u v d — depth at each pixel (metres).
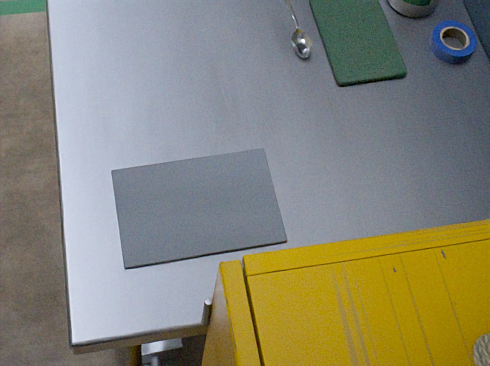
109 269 0.912
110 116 1.026
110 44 1.090
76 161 0.985
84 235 0.932
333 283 0.643
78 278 0.903
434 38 1.119
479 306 0.642
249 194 0.972
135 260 0.913
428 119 1.064
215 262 0.927
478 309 0.641
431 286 0.649
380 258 0.659
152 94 1.050
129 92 1.049
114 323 0.878
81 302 0.888
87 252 0.921
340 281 0.645
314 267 0.649
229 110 1.046
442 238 0.673
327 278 0.645
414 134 1.049
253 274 0.642
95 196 0.961
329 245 0.661
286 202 0.978
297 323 0.622
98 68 1.066
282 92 1.069
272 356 0.606
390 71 1.092
